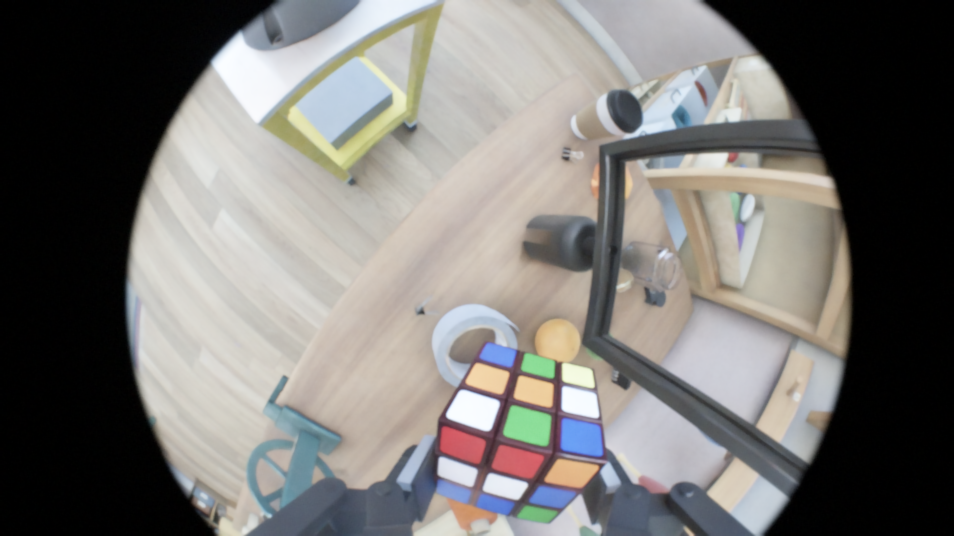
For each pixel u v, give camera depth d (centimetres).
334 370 31.1
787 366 27.4
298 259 89.6
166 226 51.3
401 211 100.0
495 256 34.4
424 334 34.2
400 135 89.8
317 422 32.0
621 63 102.7
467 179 30.2
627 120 23.6
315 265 93.2
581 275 40.1
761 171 20.9
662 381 17.1
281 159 74.1
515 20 82.7
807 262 30.1
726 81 37.5
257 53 14.6
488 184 31.2
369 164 89.5
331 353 30.3
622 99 22.4
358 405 33.7
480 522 28.0
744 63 33.1
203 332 75.1
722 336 49.0
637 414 56.4
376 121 67.7
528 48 91.1
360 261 99.9
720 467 30.7
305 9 11.9
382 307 31.2
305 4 11.1
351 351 31.3
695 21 40.9
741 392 37.0
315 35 17.9
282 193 79.0
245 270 80.4
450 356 36.4
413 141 92.5
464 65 86.7
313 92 49.1
